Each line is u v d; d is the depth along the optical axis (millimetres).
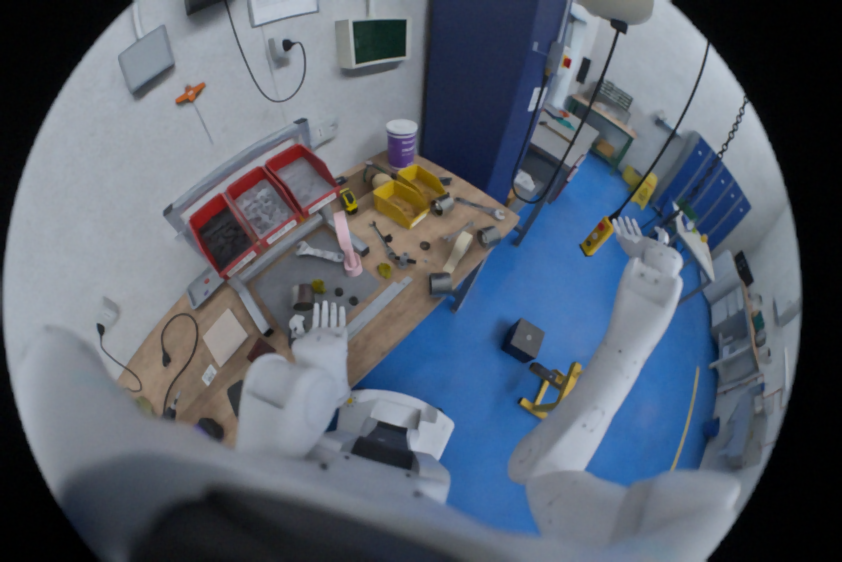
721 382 1078
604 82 1836
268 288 710
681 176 1644
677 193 1874
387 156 1020
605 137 2702
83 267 285
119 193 321
